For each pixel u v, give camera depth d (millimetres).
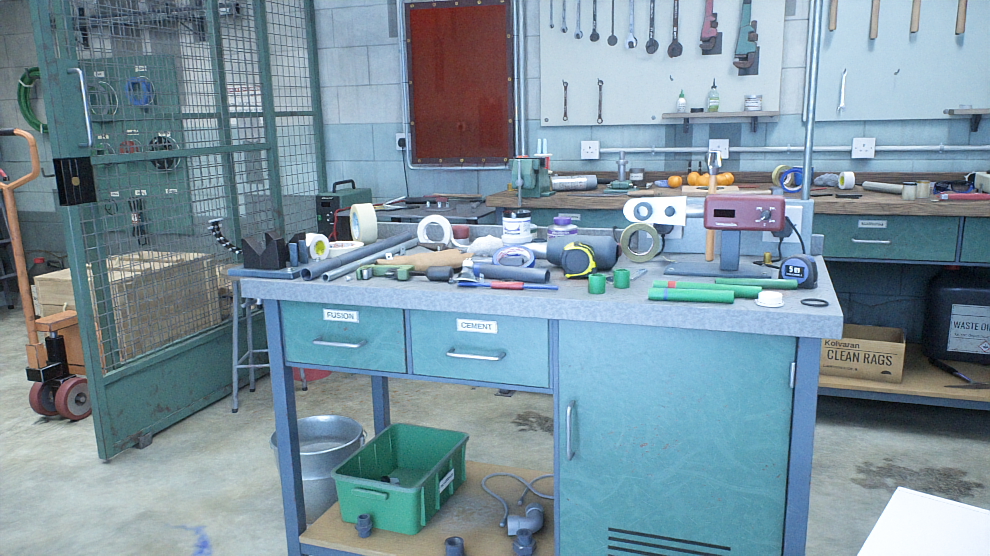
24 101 4723
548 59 3631
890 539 1319
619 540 1642
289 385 1867
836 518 2314
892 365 2874
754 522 1531
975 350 3067
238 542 2268
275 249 1765
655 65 3470
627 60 3508
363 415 3199
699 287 1501
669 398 1534
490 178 3885
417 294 1620
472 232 2176
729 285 1485
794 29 3263
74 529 2364
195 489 2599
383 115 4012
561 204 3064
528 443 2889
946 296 3070
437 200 3787
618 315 1478
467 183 3935
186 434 3054
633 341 1534
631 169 3502
